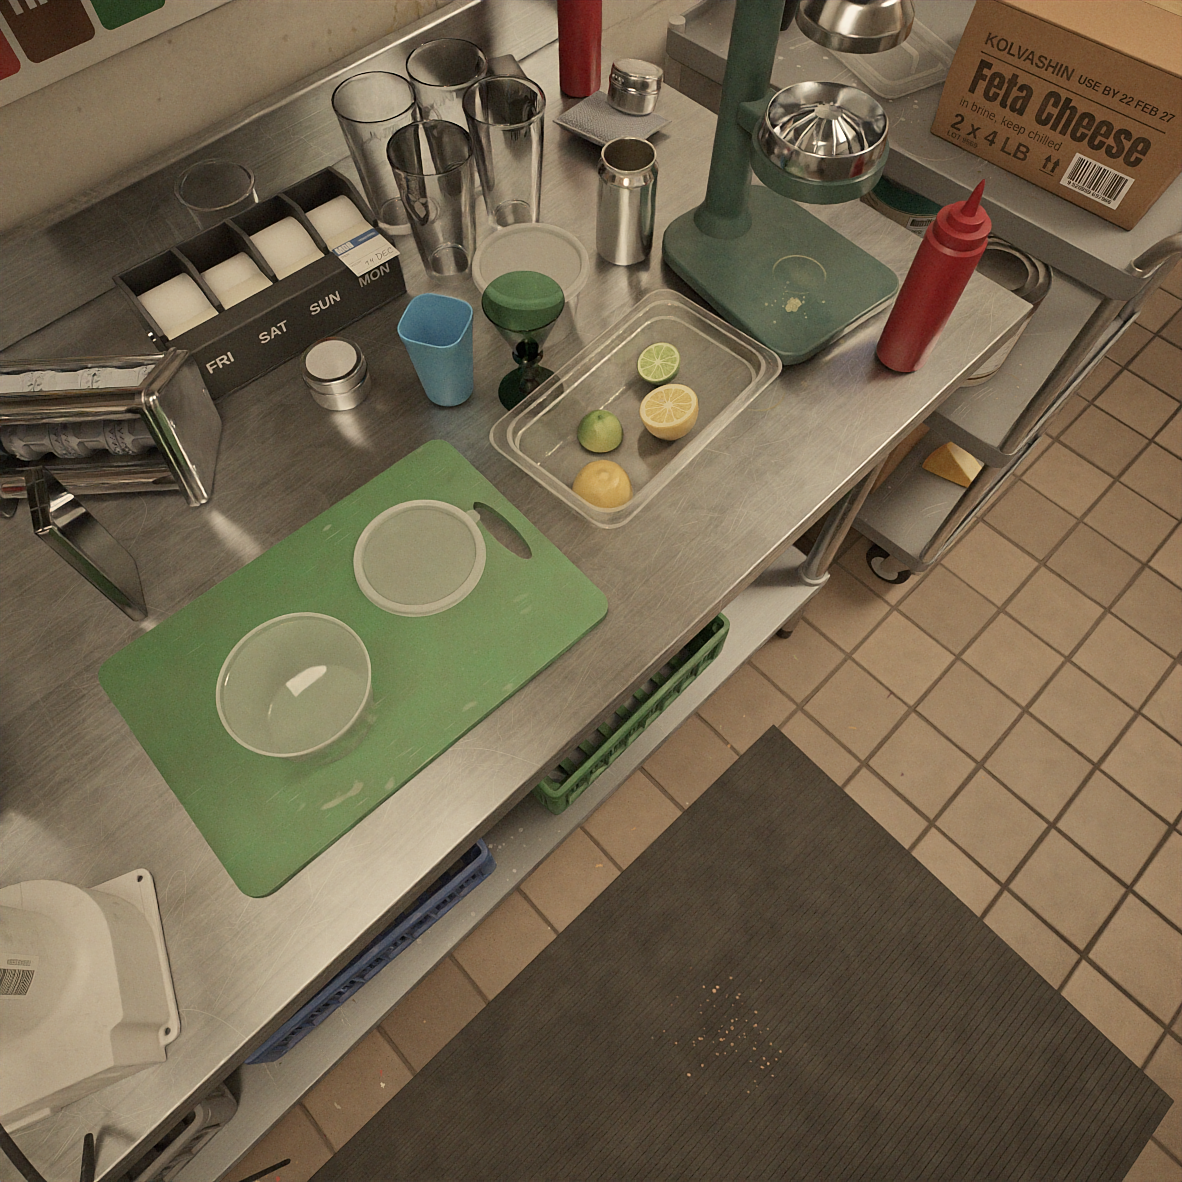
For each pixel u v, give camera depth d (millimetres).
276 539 794
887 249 974
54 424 785
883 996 1420
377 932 663
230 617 745
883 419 860
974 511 1668
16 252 847
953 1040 1390
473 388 879
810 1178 1303
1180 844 1540
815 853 1528
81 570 667
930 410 897
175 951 629
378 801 670
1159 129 962
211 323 825
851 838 1541
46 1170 566
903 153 1097
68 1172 566
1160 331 2123
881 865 1518
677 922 1473
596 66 1077
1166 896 1498
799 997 1420
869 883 1504
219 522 803
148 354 765
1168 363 2072
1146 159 991
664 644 744
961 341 909
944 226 746
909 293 811
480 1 1039
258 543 792
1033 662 1705
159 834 669
